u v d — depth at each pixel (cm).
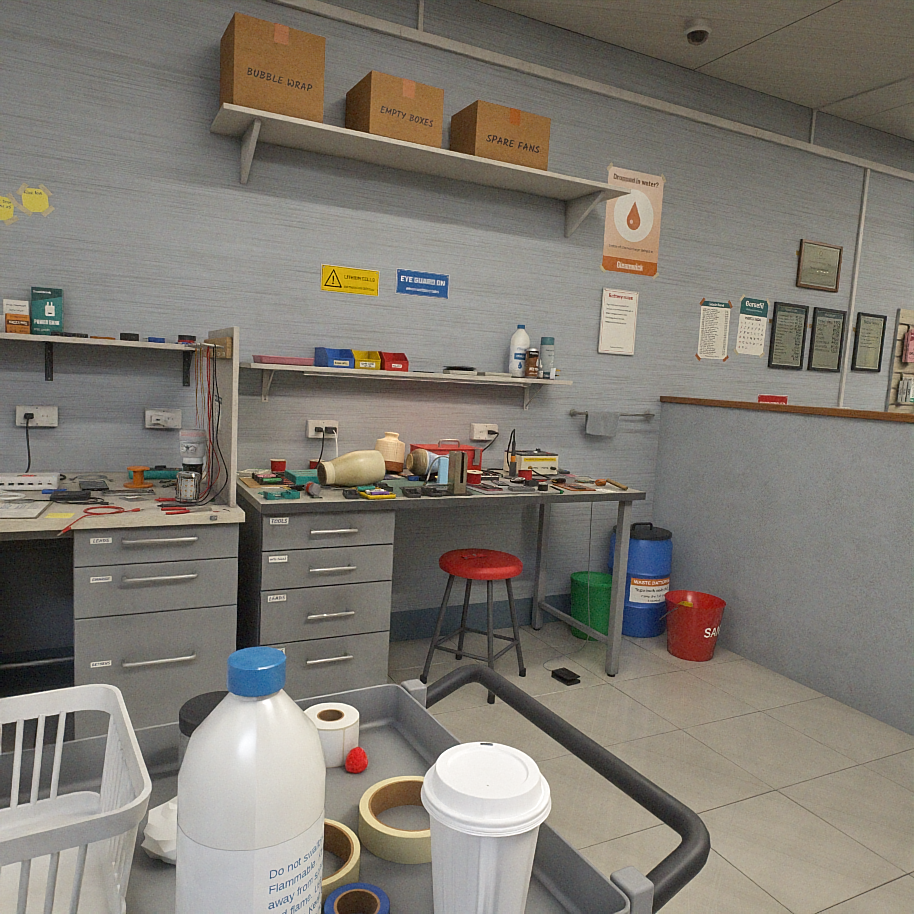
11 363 244.9
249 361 279.9
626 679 297.2
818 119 400.8
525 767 53.1
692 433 356.8
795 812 209.9
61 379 252.2
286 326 284.6
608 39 330.4
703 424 350.4
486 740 241.0
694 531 355.7
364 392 302.5
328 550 233.6
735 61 345.3
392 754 77.7
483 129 283.4
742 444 329.5
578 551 363.9
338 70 281.1
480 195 314.9
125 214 254.6
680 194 364.1
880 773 234.4
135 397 263.4
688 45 332.0
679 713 269.0
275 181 275.8
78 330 252.6
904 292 453.6
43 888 55.1
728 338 391.4
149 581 198.3
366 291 297.0
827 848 194.1
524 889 51.4
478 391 326.7
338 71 281.1
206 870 40.2
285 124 249.6
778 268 401.6
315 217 284.3
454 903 50.4
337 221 288.3
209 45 259.7
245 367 267.4
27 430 238.2
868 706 276.5
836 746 250.7
